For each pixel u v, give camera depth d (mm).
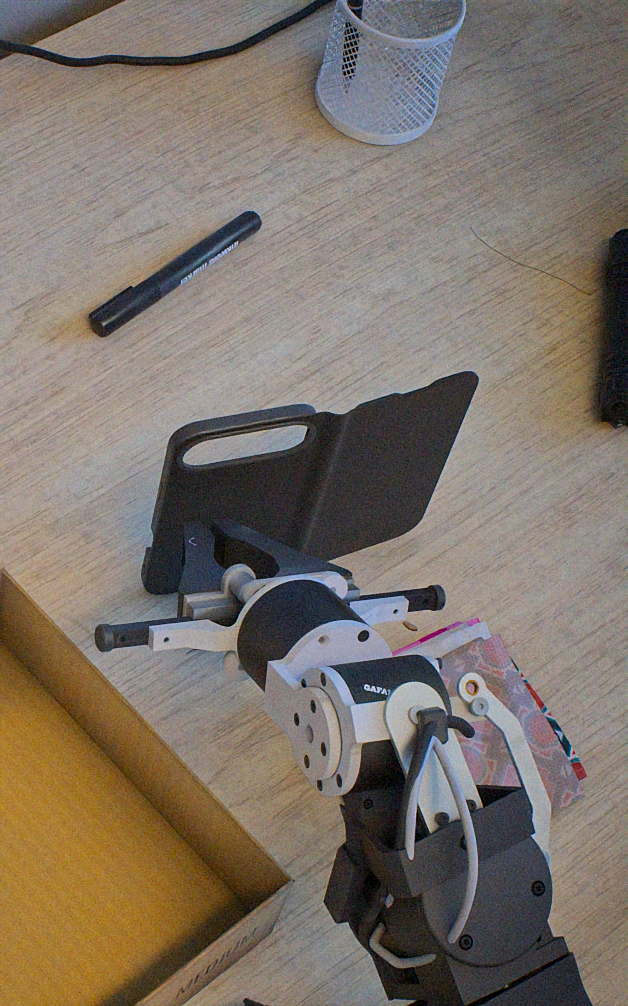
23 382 1201
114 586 1135
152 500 1164
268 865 984
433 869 828
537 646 1125
